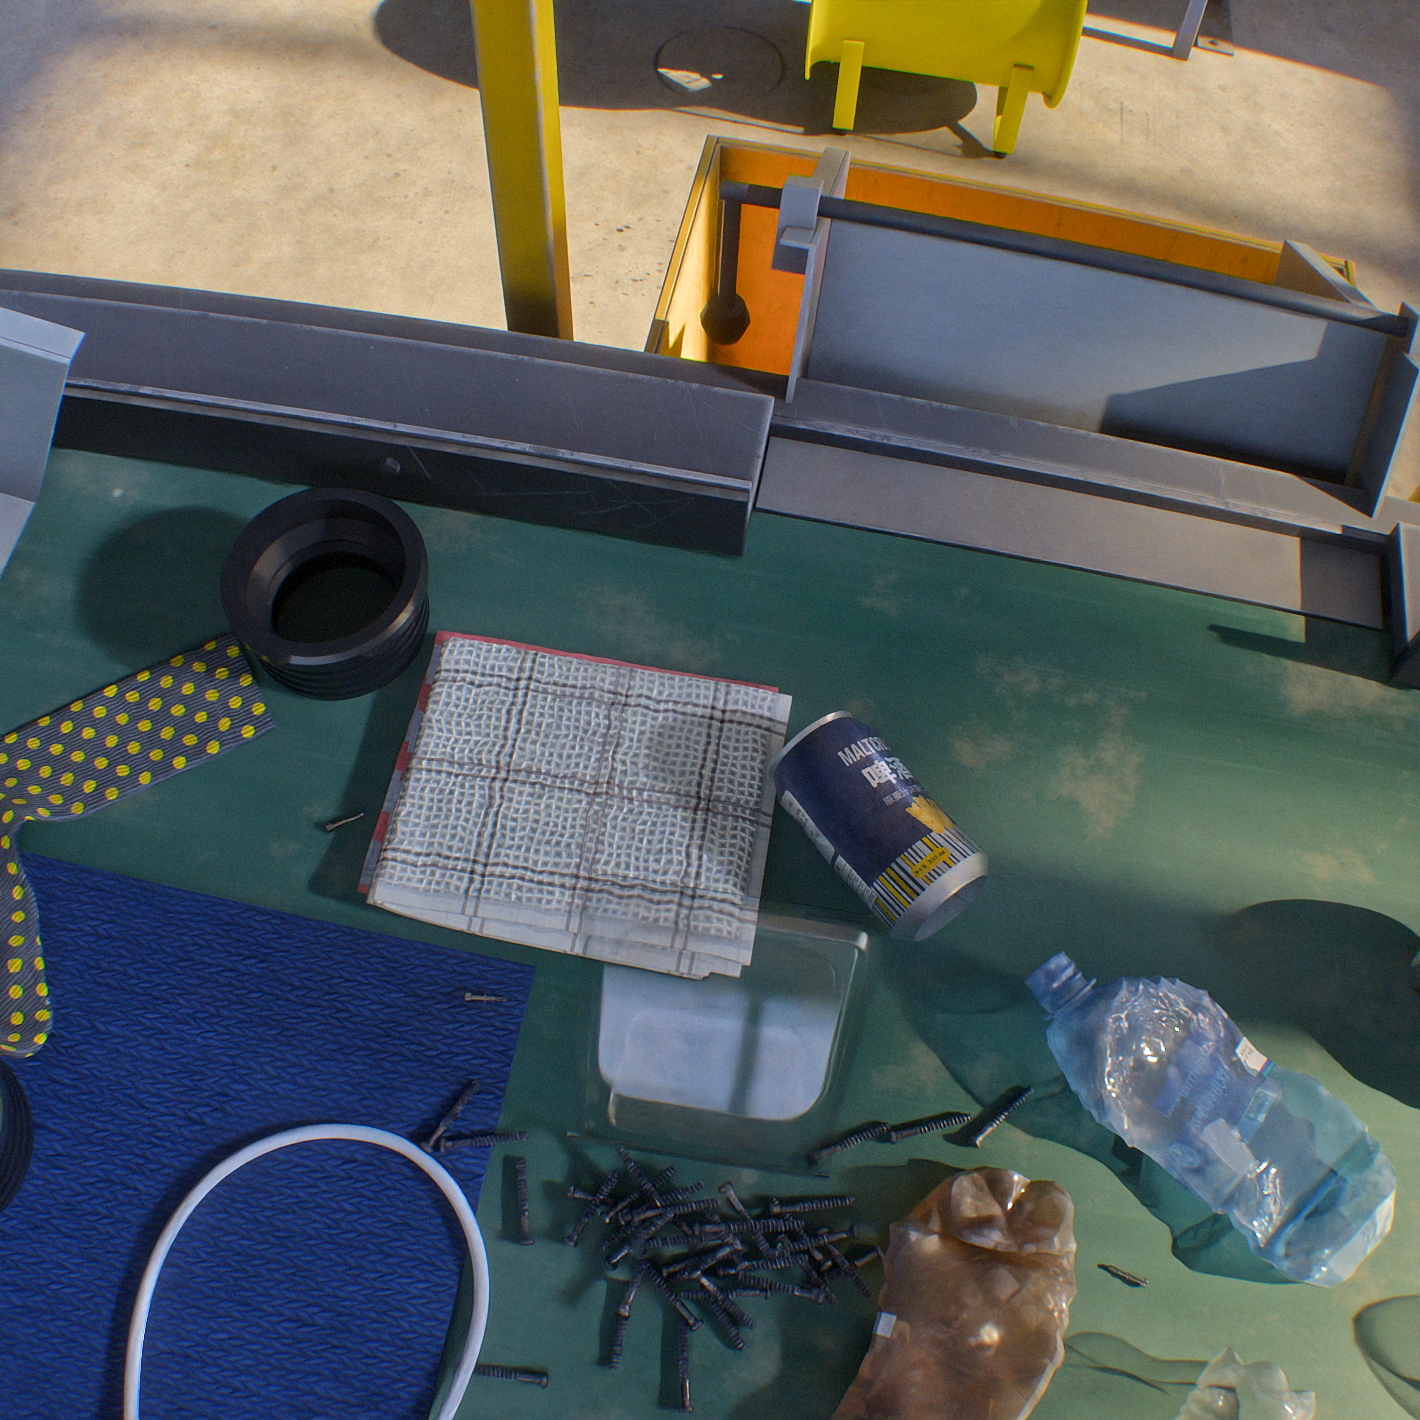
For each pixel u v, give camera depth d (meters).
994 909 0.763
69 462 0.878
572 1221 0.681
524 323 1.032
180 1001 0.719
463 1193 0.681
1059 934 0.758
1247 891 0.772
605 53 2.339
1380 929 0.763
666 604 0.843
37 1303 0.642
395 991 0.727
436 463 0.826
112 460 0.879
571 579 0.848
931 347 0.928
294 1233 0.668
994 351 0.923
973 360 0.928
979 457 0.886
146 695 0.799
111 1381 0.628
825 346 0.938
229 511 0.863
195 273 2.079
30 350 0.683
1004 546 0.872
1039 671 0.831
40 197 2.157
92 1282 0.650
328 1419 0.627
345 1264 0.662
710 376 0.908
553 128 0.891
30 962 0.717
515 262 0.977
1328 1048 0.731
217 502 0.866
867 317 0.924
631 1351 0.653
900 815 0.720
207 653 0.813
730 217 0.908
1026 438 0.895
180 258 2.093
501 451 0.816
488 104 0.853
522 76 0.830
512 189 0.915
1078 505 0.888
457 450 0.815
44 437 0.755
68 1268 0.652
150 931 0.735
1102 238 1.462
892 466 0.896
